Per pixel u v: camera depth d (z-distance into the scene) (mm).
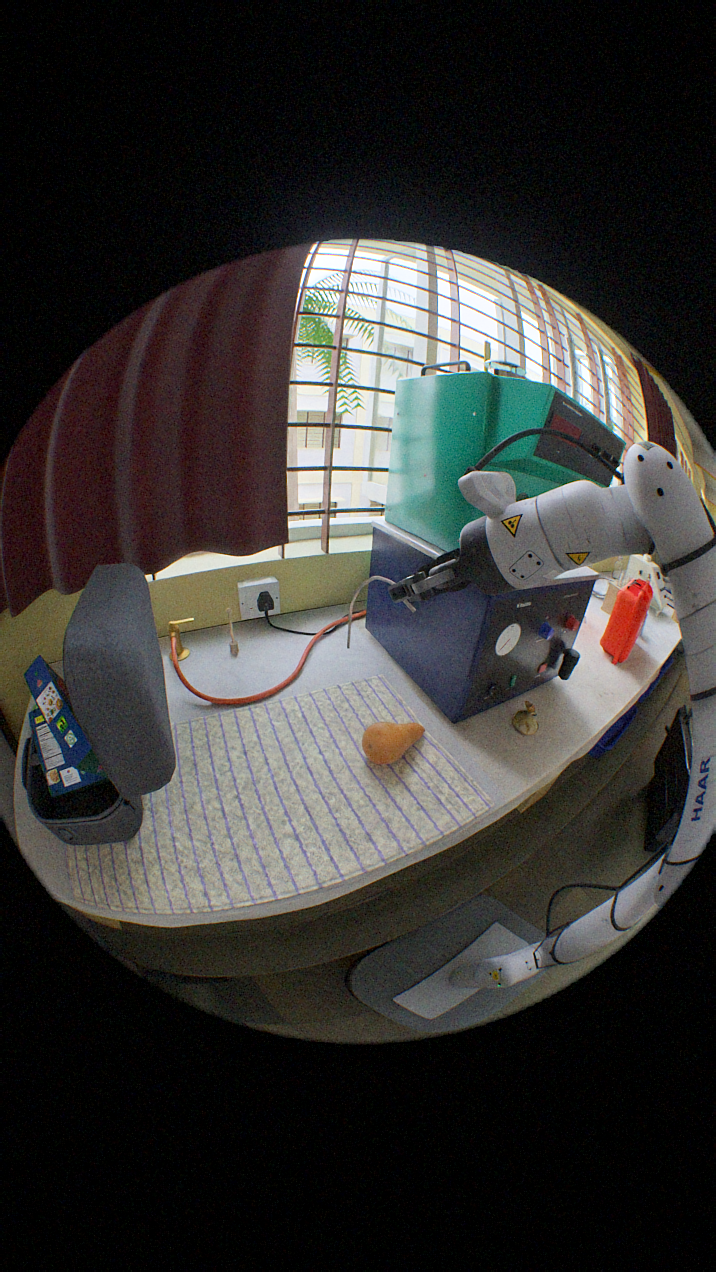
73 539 460
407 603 409
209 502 618
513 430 366
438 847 419
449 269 441
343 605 980
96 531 520
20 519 353
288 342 478
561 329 837
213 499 611
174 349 362
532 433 256
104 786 391
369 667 743
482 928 575
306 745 543
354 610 958
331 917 516
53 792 262
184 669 685
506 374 405
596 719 620
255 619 884
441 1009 330
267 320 396
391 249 556
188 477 591
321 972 627
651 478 135
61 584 485
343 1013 453
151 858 322
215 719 569
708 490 3630
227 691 642
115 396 386
